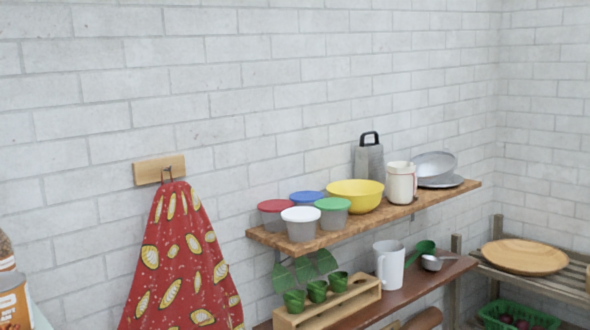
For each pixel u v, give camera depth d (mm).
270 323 1637
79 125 1189
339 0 1664
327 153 1731
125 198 1288
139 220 1321
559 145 2228
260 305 1635
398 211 1653
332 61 1683
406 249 2112
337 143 1755
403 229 2077
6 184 1107
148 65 1276
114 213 1275
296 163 1646
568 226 2261
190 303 1370
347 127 1776
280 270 1611
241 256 1556
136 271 1270
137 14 1239
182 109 1355
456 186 1907
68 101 1165
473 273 2509
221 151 1453
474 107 2292
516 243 2366
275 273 1597
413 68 1966
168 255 1291
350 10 1702
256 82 1497
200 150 1408
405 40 1910
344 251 1861
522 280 2024
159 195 1275
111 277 1294
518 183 2404
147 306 1290
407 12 1894
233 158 1484
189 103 1365
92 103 1201
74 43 1155
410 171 1677
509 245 2366
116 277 1303
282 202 1542
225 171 1472
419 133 2052
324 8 1627
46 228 1175
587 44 2071
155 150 1322
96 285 1272
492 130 2425
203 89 1387
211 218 1465
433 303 2309
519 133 2357
